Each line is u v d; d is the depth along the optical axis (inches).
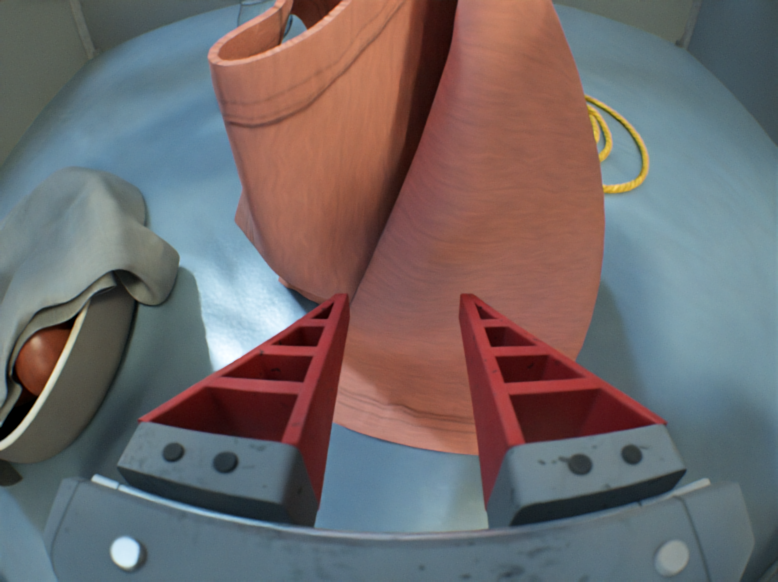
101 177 8.63
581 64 17.53
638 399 8.05
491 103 3.67
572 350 8.40
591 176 5.47
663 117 15.28
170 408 2.60
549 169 4.83
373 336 8.25
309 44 2.80
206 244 10.53
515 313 7.78
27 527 5.42
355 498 7.19
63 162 13.87
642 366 8.49
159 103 15.48
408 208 5.33
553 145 4.56
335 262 6.46
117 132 14.50
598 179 5.72
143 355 8.72
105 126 15.07
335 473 7.46
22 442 4.88
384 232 5.99
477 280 6.21
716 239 10.86
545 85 3.86
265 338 9.04
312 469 2.67
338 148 4.38
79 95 18.71
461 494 7.20
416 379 8.22
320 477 2.92
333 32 2.88
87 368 6.47
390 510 7.06
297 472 2.28
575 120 4.50
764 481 6.01
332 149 4.30
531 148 4.41
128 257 6.96
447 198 4.67
